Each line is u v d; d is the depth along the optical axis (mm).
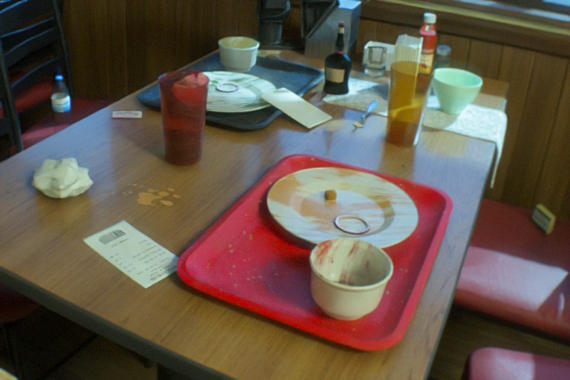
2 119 1457
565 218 1595
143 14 2107
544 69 1508
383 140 1169
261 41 1684
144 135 1158
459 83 1324
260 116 1250
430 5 1618
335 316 701
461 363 1548
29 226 863
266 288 755
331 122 1241
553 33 1459
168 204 936
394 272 787
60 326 1658
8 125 1477
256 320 704
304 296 741
